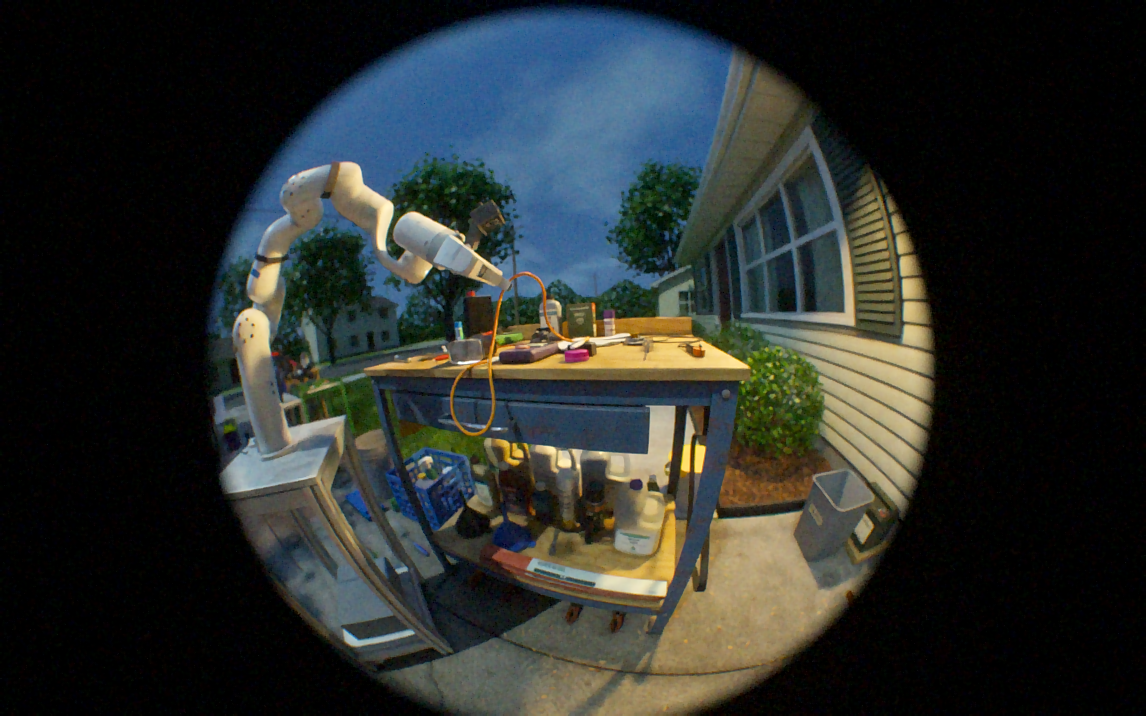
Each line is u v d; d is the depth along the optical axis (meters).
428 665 0.305
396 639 0.302
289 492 0.199
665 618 0.431
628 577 0.553
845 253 0.722
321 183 0.222
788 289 5.137
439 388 0.475
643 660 0.372
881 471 0.470
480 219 0.362
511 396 0.417
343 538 0.256
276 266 0.242
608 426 0.359
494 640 0.462
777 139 0.911
